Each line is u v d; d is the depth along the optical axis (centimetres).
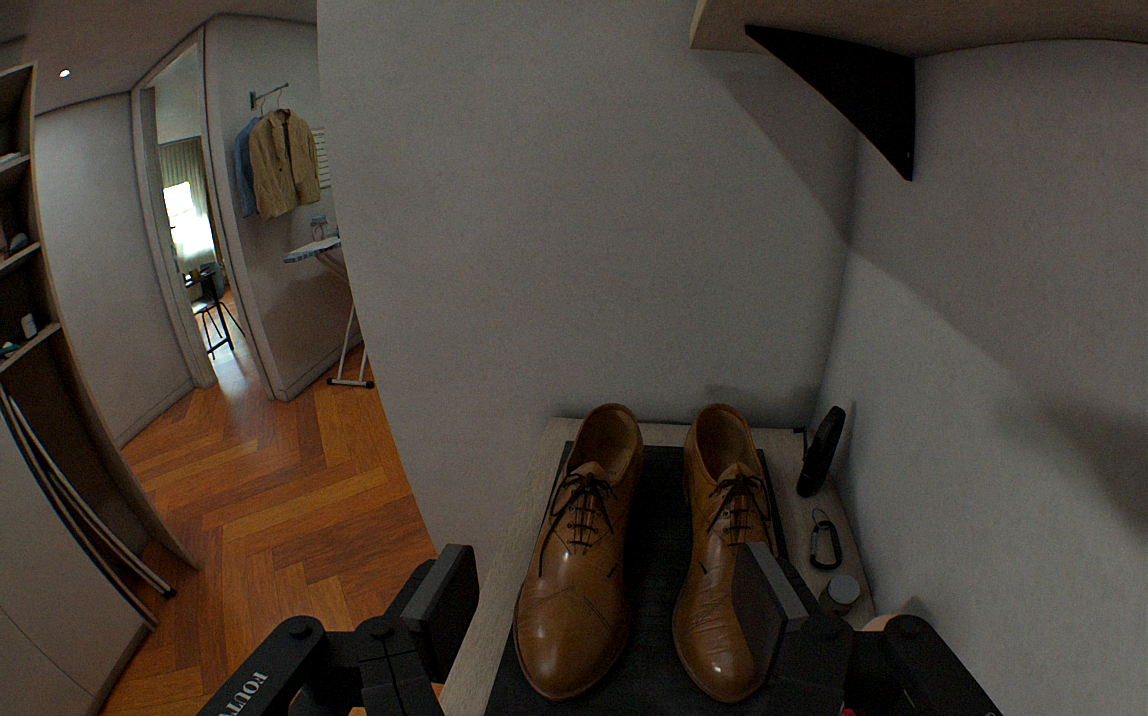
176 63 142.1
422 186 53.5
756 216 47.8
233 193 177.4
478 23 41.7
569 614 31.5
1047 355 14.7
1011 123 14.7
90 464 100.2
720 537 35.2
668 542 42.9
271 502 161.6
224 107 154.1
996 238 19.2
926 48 20.1
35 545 46.1
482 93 46.3
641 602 36.7
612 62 42.2
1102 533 8.1
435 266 59.0
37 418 72.9
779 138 42.6
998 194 18.1
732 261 51.1
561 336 60.7
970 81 17.6
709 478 39.1
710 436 51.0
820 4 18.9
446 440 74.9
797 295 51.3
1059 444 13.1
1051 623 9.8
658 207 49.8
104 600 69.7
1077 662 6.2
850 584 32.3
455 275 59.1
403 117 49.1
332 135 51.4
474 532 86.8
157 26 96.4
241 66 154.8
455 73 45.4
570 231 53.3
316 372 263.1
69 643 46.0
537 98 45.7
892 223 34.9
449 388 69.0
